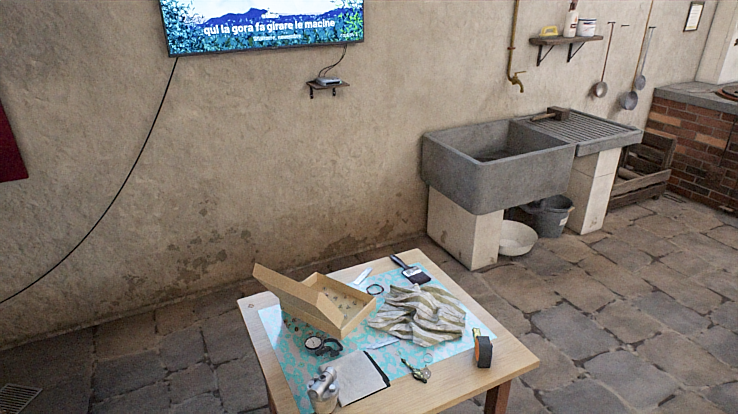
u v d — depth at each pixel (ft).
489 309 8.957
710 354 7.887
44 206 7.536
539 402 7.042
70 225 7.828
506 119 11.130
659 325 8.516
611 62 12.088
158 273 8.872
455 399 4.275
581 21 10.657
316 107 8.944
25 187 7.308
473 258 9.932
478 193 8.900
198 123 8.086
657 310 8.885
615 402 7.027
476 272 10.068
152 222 8.427
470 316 5.268
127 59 7.225
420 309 5.111
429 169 10.237
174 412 6.949
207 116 8.106
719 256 10.515
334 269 10.199
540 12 10.417
